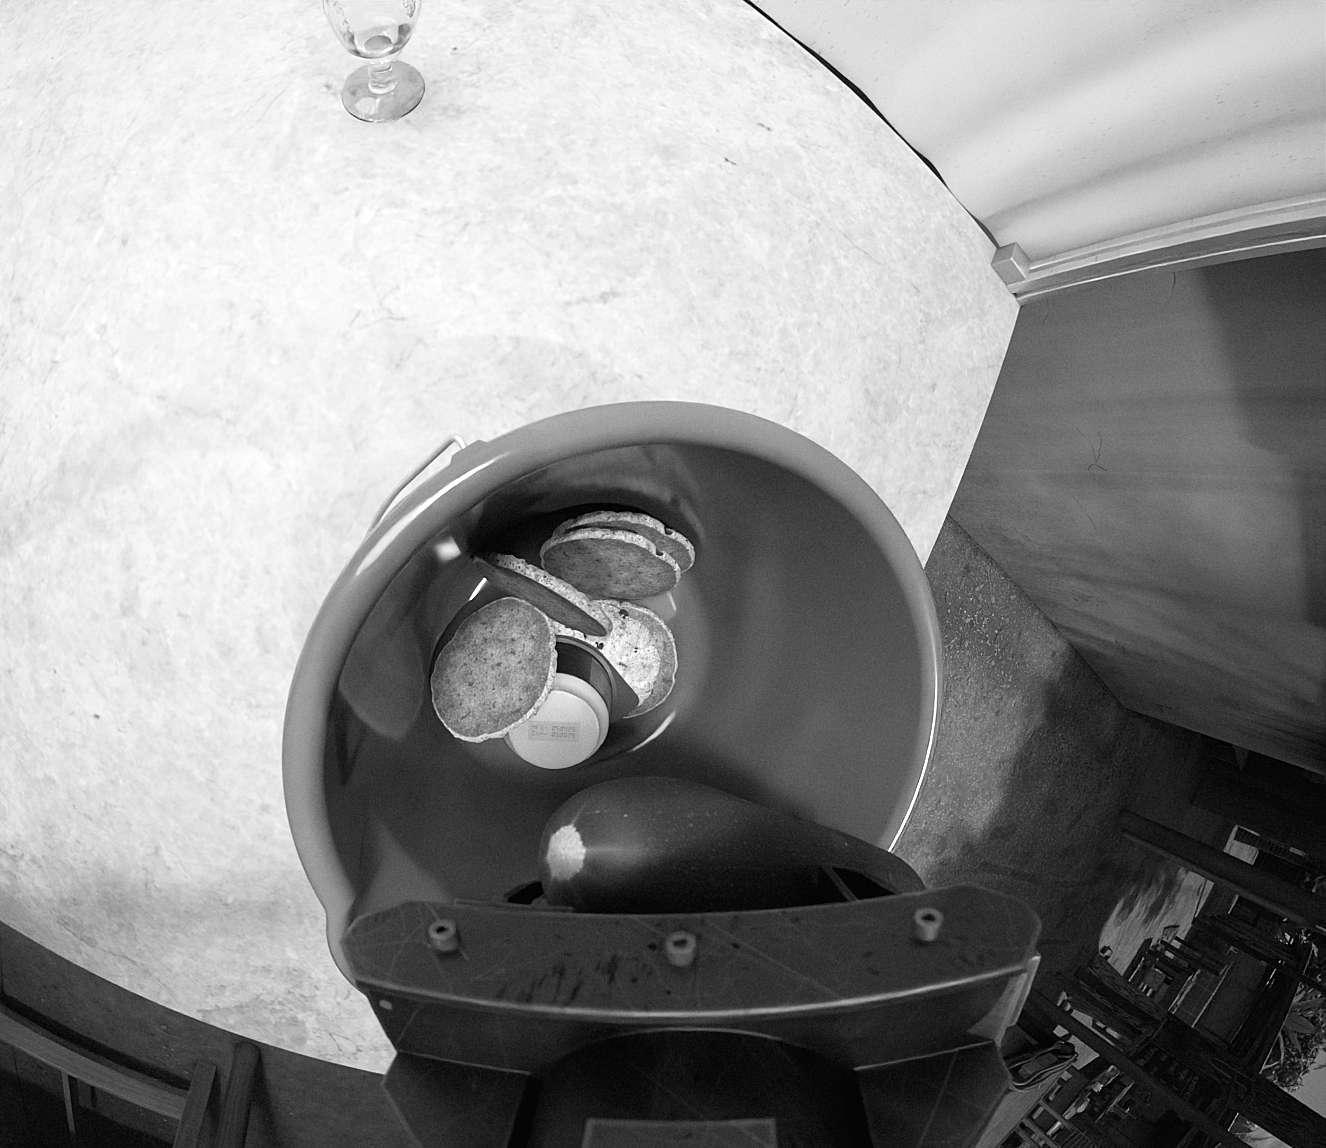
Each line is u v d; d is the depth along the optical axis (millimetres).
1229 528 842
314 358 356
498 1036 72
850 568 298
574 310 422
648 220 430
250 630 365
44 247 242
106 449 300
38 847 292
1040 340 803
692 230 445
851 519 261
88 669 311
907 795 299
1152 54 247
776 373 495
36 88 192
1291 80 164
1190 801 3903
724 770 425
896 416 554
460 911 79
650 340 448
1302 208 240
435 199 366
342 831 201
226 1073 1088
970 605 1863
